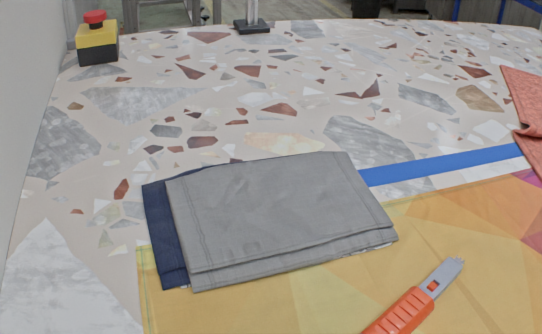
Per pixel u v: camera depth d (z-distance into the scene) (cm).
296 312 30.0
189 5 336.6
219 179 40.0
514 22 277.0
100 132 48.3
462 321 29.1
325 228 35.4
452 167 45.4
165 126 49.7
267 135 48.9
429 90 61.1
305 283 32.2
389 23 87.2
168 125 49.9
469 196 41.2
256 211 36.8
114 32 62.1
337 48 72.3
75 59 66.3
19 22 41.6
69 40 69.0
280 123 51.1
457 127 52.7
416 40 79.5
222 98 55.6
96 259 33.0
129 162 43.8
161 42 72.0
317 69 64.4
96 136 47.5
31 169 42.0
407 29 84.9
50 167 42.5
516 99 60.6
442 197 41.0
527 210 39.6
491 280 32.3
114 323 28.3
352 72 64.3
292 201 38.0
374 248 35.1
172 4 394.0
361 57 69.6
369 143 48.5
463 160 46.6
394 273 33.1
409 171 44.4
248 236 34.3
